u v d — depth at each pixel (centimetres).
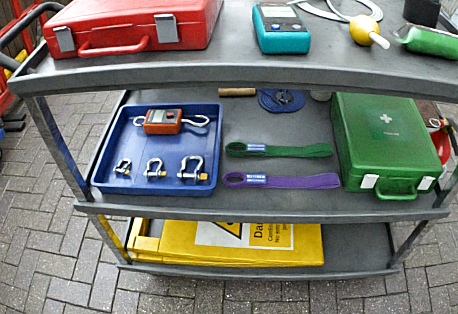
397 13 63.3
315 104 94.8
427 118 168.0
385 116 77.0
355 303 101.3
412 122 75.4
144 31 46.7
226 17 58.1
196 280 111.5
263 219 67.7
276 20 47.2
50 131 54.0
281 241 96.7
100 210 69.9
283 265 95.3
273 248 95.2
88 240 122.6
